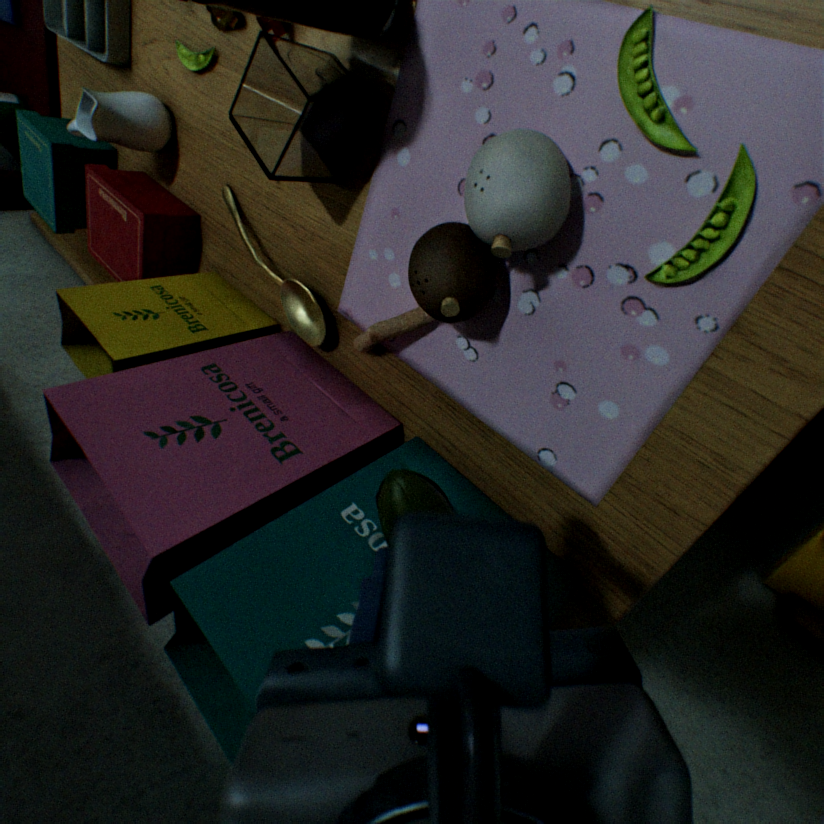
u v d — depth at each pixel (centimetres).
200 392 42.1
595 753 11.2
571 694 12.8
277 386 46.1
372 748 11.9
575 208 31.9
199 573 29.0
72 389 38.1
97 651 37.5
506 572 6.9
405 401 46.1
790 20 23.5
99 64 70.4
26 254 79.6
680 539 32.5
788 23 23.6
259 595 29.1
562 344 34.7
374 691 13.6
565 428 36.1
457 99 35.7
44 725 33.2
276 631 27.8
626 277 31.0
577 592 38.7
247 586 29.3
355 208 44.6
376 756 11.7
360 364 49.0
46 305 70.3
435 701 7.5
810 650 59.3
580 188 31.5
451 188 37.6
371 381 48.5
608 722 11.9
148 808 31.4
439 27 35.3
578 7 29.2
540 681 6.3
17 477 47.3
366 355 48.2
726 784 43.3
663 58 27.1
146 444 35.9
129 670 37.1
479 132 35.1
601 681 13.3
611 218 30.7
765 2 23.9
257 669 25.9
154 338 47.2
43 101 87.4
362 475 39.5
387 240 43.0
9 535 42.6
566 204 29.6
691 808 10.8
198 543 33.1
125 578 35.1
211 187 59.0
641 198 29.4
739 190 26.1
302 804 11.0
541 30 30.8
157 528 30.8
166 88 60.5
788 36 23.7
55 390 37.5
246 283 58.9
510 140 28.9
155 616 33.2
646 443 32.5
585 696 12.7
